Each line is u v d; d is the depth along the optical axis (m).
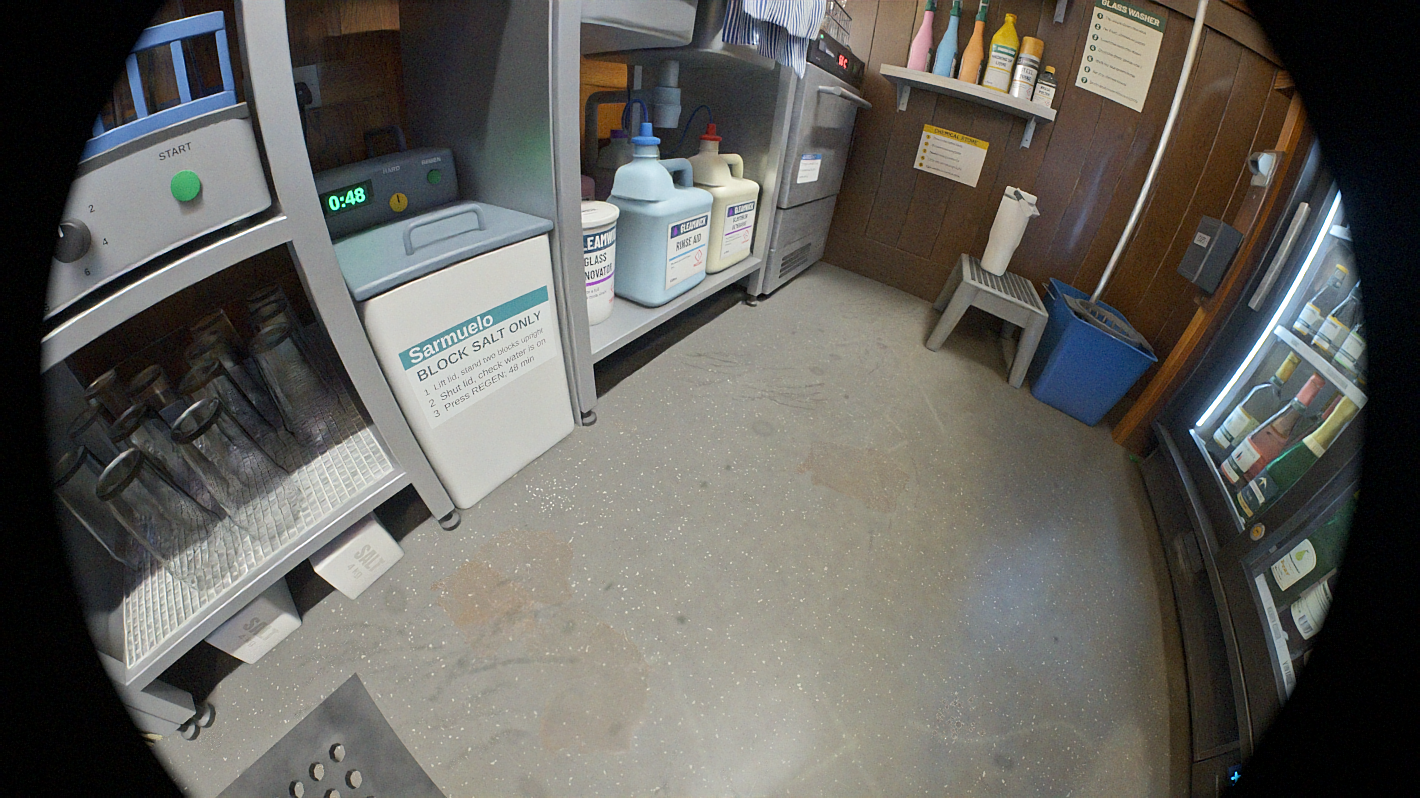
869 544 0.523
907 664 0.385
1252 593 0.216
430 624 0.368
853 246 1.329
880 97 1.018
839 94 0.746
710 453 0.640
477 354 0.423
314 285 0.234
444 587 0.407
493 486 0.529
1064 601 0.432
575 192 0.429
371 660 0.313
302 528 0.295
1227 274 0.416
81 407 0.181
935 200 1.093
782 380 0.814
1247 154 0.412
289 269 0.578
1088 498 0.597
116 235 0.088
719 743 0.316
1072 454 0.699
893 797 0.264
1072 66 0.642
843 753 0.307
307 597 0.342
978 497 0.598
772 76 0.746
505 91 0.374
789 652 0.400
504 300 0.426
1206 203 0.560
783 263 1.065
